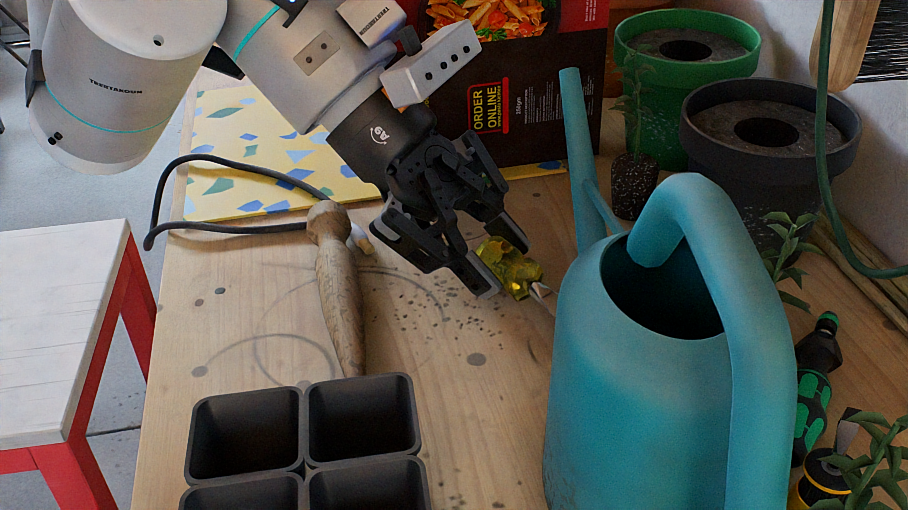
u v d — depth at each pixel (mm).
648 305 491
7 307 750
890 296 621
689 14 800
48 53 554
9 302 756
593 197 512
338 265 631
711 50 760
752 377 296
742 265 309
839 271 655
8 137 2832
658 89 733
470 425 542
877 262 650
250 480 436
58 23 521
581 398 397
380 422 511
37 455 642
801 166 576
